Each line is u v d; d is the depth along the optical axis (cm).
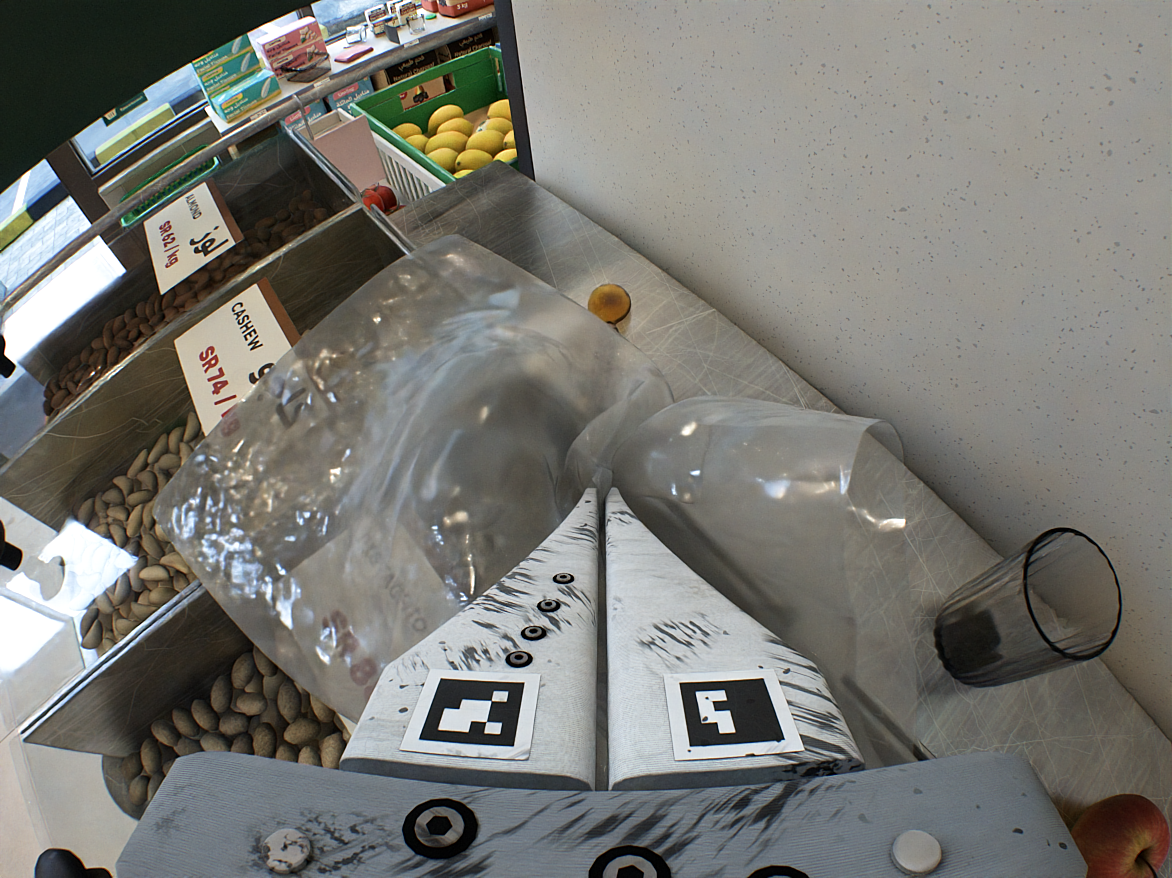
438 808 5.3
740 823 5.1
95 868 11.6
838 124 26.1
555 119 46.3
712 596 10.8
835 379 39.0
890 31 20.1
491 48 88.9
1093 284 19.3
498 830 5.1
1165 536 21.0
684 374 39.0
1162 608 22.6
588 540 13.5
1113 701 24.6
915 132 22.7
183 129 174.6
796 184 31.2
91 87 26.5
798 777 6.6
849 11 21.0
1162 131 12.7
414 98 209.9
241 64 159.0
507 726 7.3
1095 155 15.9
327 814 5.1
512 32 42.1
